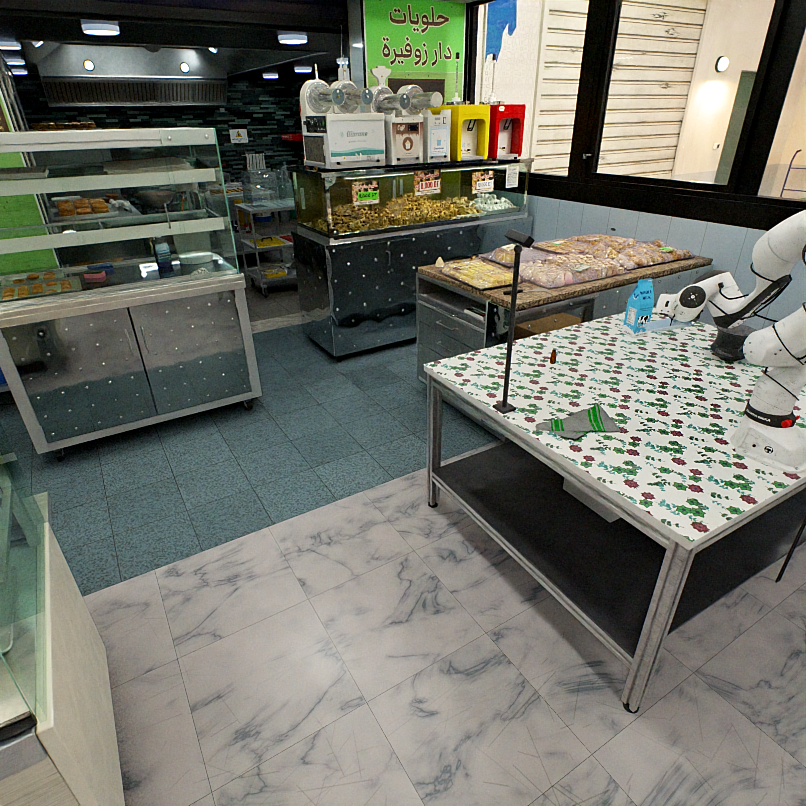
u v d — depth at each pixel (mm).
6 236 2658
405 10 4257
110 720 1545
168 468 2910
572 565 1926
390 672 1824
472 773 1541
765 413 1562
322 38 4644
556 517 2155
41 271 3093
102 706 1498
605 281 2922
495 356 2307
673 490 1476
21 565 1166
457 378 2122
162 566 2274
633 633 1671
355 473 2841
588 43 3665
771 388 1532
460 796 1490
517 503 2236
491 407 1909
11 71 7152
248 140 9318
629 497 1452
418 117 3658
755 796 1478
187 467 2916
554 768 1549
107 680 1683
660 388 2017
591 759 1569
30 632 1084
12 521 1203
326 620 2017
